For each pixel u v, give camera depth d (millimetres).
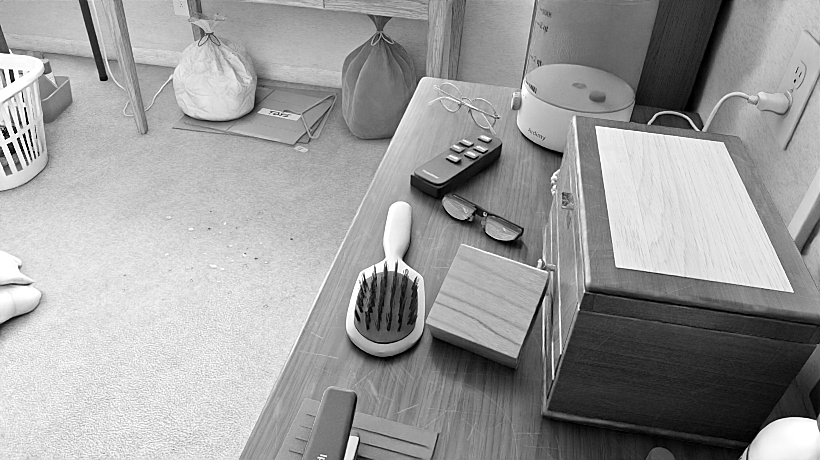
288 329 1716
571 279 479
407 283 596
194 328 1704
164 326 1705
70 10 3053
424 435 494
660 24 1003
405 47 2789
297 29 2851
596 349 451
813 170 631
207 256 1950
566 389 485
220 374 1581
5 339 1638
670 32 1007
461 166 790
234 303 1788
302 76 2983
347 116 2560
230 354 1636
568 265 505
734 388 450
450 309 558
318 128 2648
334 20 2784
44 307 1741
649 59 1042
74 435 1416
